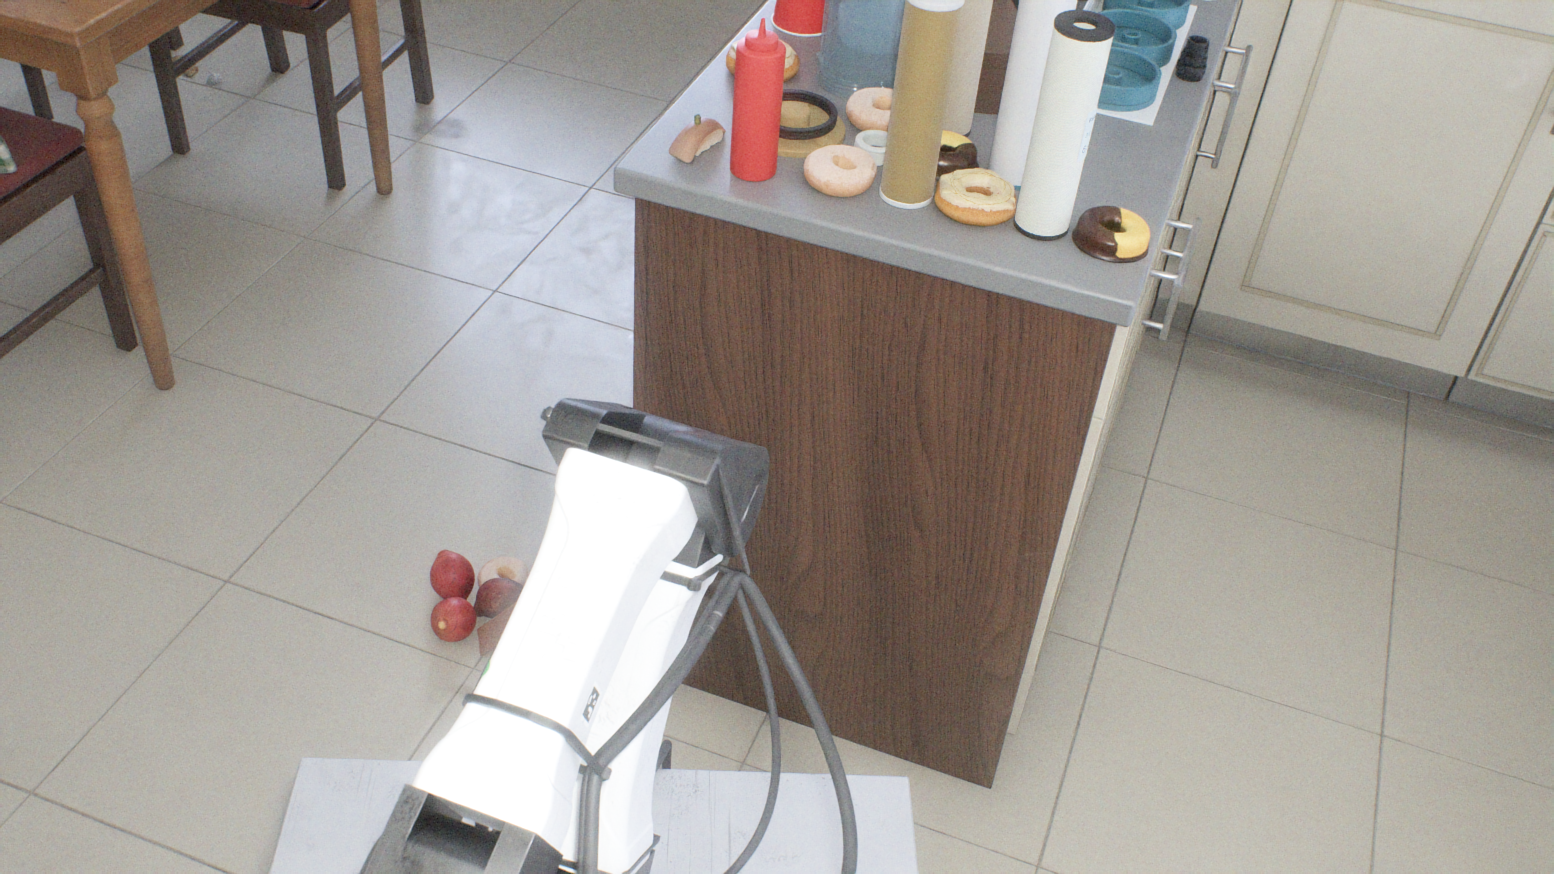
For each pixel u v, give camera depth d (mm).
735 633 2211
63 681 2257
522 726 684
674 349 1915
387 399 2799
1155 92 1943
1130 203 1767
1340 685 2421
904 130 1664
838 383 1852
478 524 2567
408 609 2411
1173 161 1849
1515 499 2798
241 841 2071
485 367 2889
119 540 2483
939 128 1670
